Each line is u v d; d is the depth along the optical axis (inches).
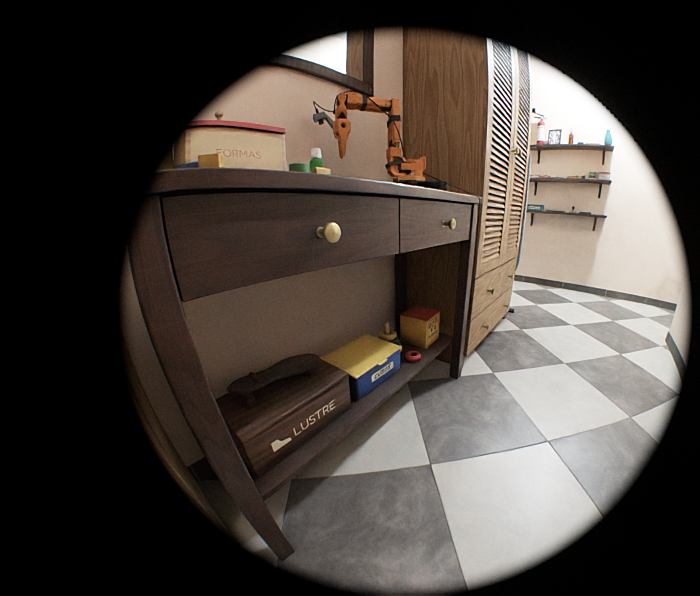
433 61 34.21
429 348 41.50
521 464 29.51
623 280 88.72
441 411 38.74
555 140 85.33
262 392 23.49
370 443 33.08
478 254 41.04
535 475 27.90
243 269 12.88
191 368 11.42
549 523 22.24
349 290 40.23
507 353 54.85
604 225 87.35
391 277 48.43
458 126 35.93
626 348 55.48
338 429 25.68
